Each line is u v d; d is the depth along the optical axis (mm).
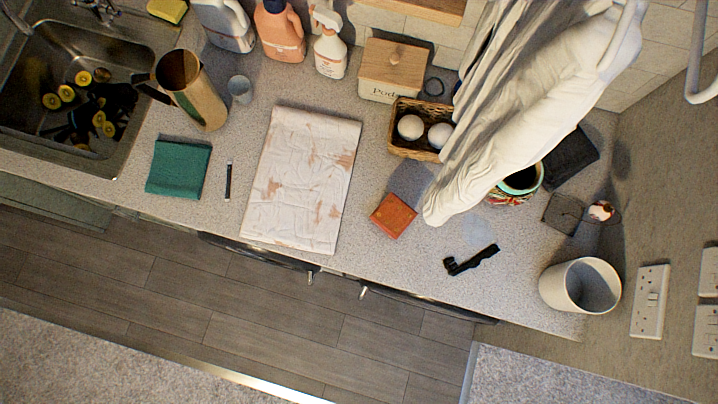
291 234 1143
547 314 1103
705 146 858
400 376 1912
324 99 1241
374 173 1190
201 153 1193
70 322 1969
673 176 926
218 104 1132
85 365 1931
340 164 1189
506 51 561
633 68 1039
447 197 710
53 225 2072
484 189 597
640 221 994
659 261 895
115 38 1294
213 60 1271
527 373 1915
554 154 1176
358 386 1904
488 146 510
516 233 1151
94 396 1902
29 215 2084
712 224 785
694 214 836
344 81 1253
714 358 697
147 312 1979
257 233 1145
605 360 977
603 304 1000
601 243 1129
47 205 1644
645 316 876
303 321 1967
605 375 963
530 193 1025
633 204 1039
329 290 1998
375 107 1235
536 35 471
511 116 466
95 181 1188
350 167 1189
